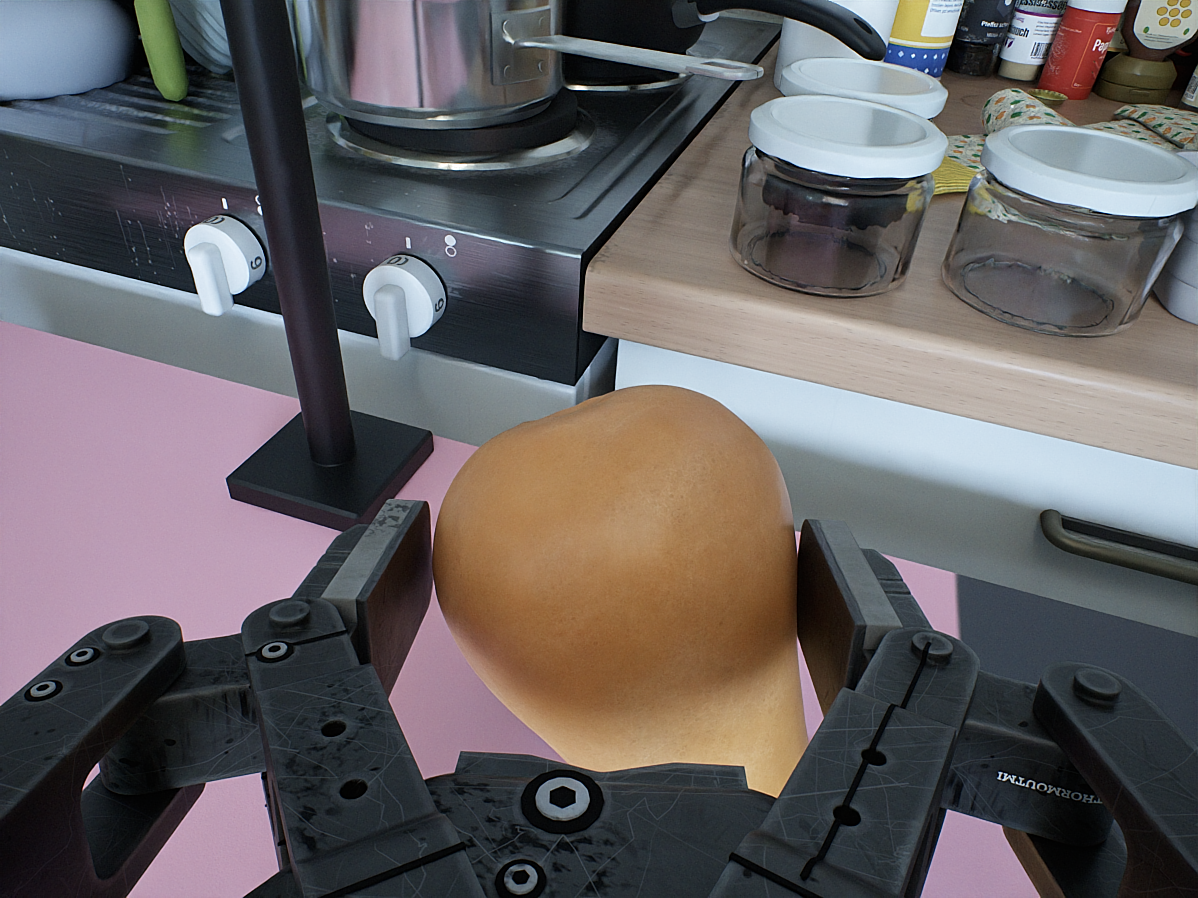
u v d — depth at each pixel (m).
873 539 0.434
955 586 0.315
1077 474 0.376
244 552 0.305
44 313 0.530
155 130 0.489
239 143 0.469
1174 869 0.078
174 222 0.445
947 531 0.416
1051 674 0.103
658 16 0.577
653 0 0.565
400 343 0.408
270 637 0.104
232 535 0.311
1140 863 0.083
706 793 0.084
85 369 0.391
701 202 0.450
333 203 0.405
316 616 0.109
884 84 0.415
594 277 0.379
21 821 0.079
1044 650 0.293
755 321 0.365
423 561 0.148
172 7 0.542
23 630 0.271
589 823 0.079
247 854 0.219
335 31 0.424
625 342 0.414
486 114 0.453
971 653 0.107
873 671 0.102
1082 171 0.322
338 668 0.099
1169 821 0.081
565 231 0.395
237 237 0.422
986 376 0.345
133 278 0.480
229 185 0.419
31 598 0.281
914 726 0.085
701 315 0.372
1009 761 0.101
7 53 0.494
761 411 0.411
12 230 0.490
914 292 0.378
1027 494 0.390
